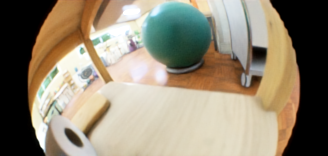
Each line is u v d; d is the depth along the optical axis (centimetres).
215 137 6.3
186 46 37.5
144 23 39.3
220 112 8.2
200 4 81.5
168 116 10.7
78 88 328.6
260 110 5.1
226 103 8.7
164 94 14.6
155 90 16.5
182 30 32.3
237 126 5.8
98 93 24.4
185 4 29.3
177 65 52.4
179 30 32.5
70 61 273.5
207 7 79.8
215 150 5.2
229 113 7.5
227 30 47.3
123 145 8.6
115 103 17.8
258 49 28.8
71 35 15.0
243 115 6.3
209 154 5.2
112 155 7.4
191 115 9.6
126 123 11.8
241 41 23.4
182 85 47.3
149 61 114.8
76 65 318.2
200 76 48.1
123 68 149.2
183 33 33.0
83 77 206.7
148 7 437.9
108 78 35.1
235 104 7.9
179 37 34.4
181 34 33.4
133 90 19.6
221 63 51.4
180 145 7.1
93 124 13.4
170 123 9.7
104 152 7.8
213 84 38.9
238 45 29.2
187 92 13.0
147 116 11.8
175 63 49.5
